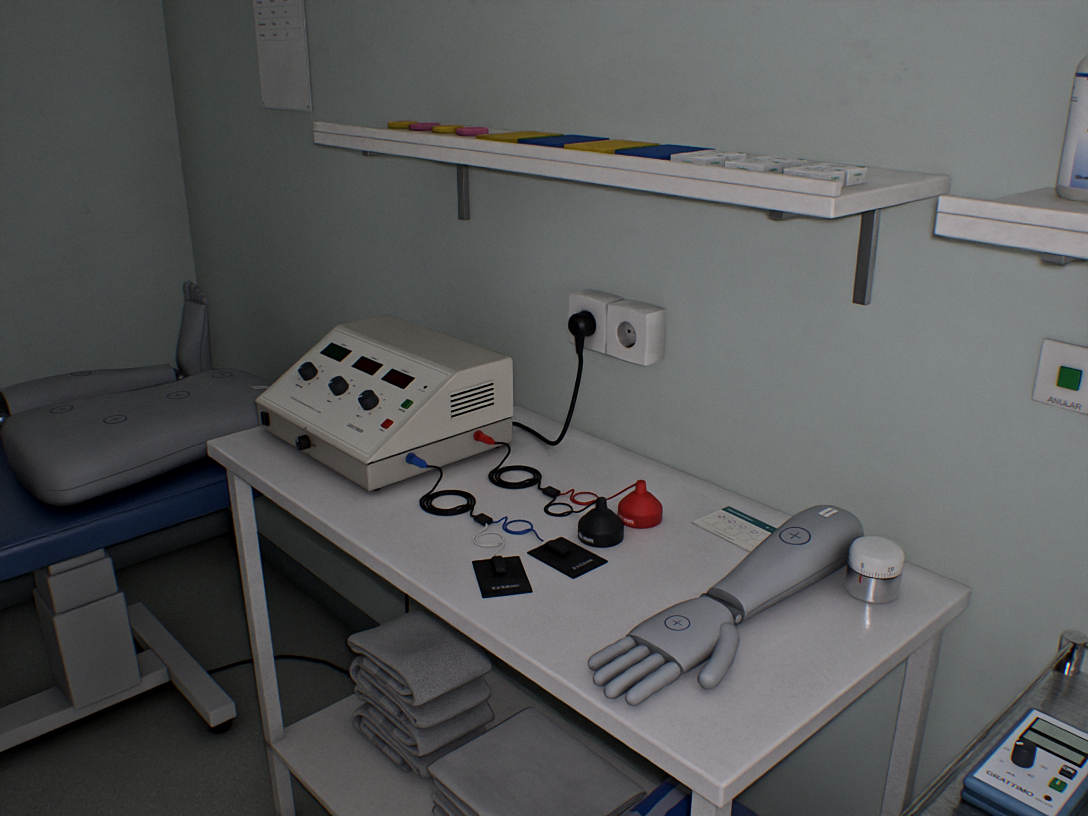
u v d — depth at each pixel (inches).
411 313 74.56
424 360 57.73
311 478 56.05
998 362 41.27
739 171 37.59
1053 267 38.56
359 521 51.06
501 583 45.02
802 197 35.77
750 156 46.76
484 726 69.39
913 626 41.67
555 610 43.09
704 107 49.44
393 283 75.42
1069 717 35.84
